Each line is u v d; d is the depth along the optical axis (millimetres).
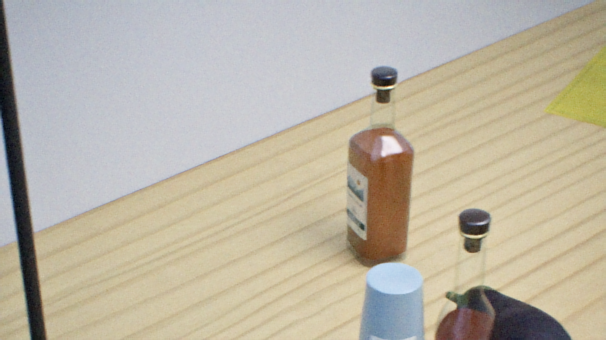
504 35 2492
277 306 1798
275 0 2065
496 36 2477
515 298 1814
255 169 2098
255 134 2162
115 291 1826
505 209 2002
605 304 1803
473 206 2009
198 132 2076
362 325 1464
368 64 2272
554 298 1815
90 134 1935
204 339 1738
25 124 1851
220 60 2042
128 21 1893
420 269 1871
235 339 1738
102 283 1841
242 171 2093
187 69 2005
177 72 1995
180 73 2000
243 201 2019
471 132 2199
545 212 1995
